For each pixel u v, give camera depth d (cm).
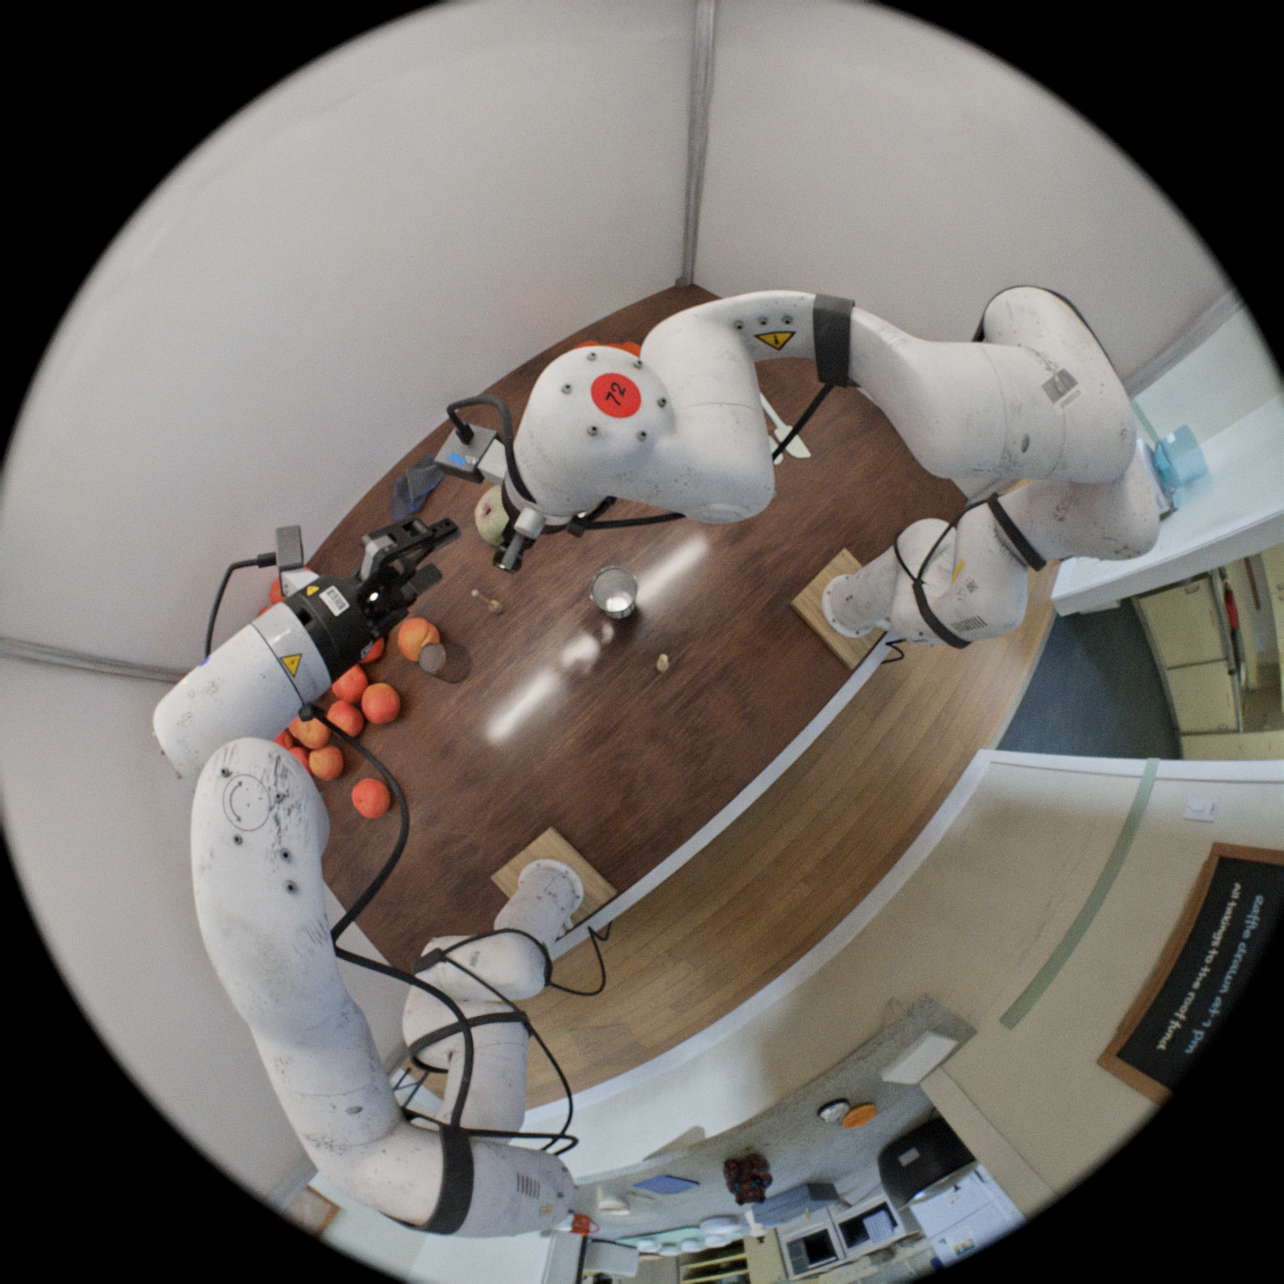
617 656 71.9
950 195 22.2
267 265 18.2
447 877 65.3
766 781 69.0
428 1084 111.5
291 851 11.0
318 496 65.5
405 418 70.4
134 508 22.5
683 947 133.6
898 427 19.0
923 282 43.8
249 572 59.7
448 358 65.6
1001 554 30.0
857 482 77.7
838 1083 46.1
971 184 17.1
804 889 137.2
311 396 46.3
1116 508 14.1
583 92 18.7
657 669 71.6
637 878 66.0
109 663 25.9
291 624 18.3
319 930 10.3
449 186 28.6
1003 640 152.4
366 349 48.4
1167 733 141.2
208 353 20.7
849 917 133.0
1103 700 147.1
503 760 69.1
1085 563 136.8
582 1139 81.0
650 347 19.6
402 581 26.6
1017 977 50.6
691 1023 126.7
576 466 17.1
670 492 20.2
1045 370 10.1
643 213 57.6
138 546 26.8
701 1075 99.0
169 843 27.9
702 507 21.6
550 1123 98.0
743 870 138.9
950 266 36.1
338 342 42.1
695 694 71.0
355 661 23.7
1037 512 24.8
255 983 6.3
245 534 52.9
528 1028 28.6
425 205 29.6
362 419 61.0
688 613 73.1
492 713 70.3
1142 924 25.5
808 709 70.6
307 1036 7.3
